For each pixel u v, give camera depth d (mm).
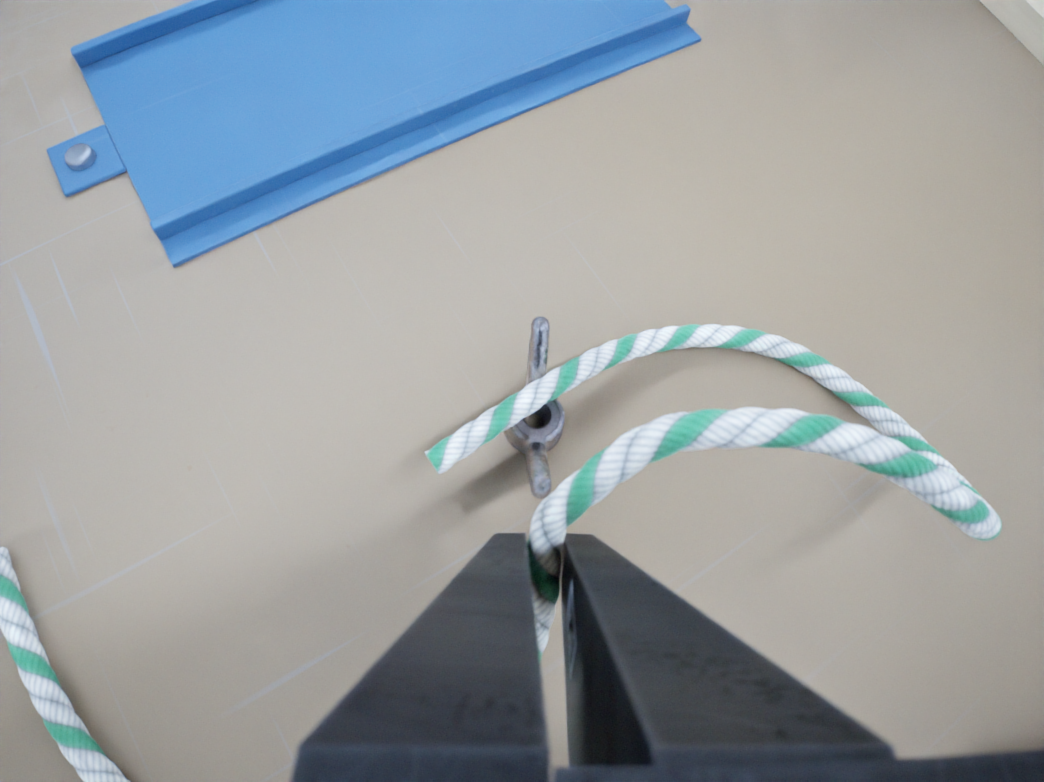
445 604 89
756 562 192
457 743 50
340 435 196
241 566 180
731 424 122
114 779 153
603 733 75
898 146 259
